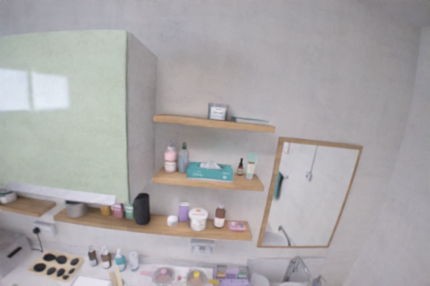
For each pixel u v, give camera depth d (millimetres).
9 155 578
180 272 946
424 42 725
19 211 845
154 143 886
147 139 774
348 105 852
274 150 912
